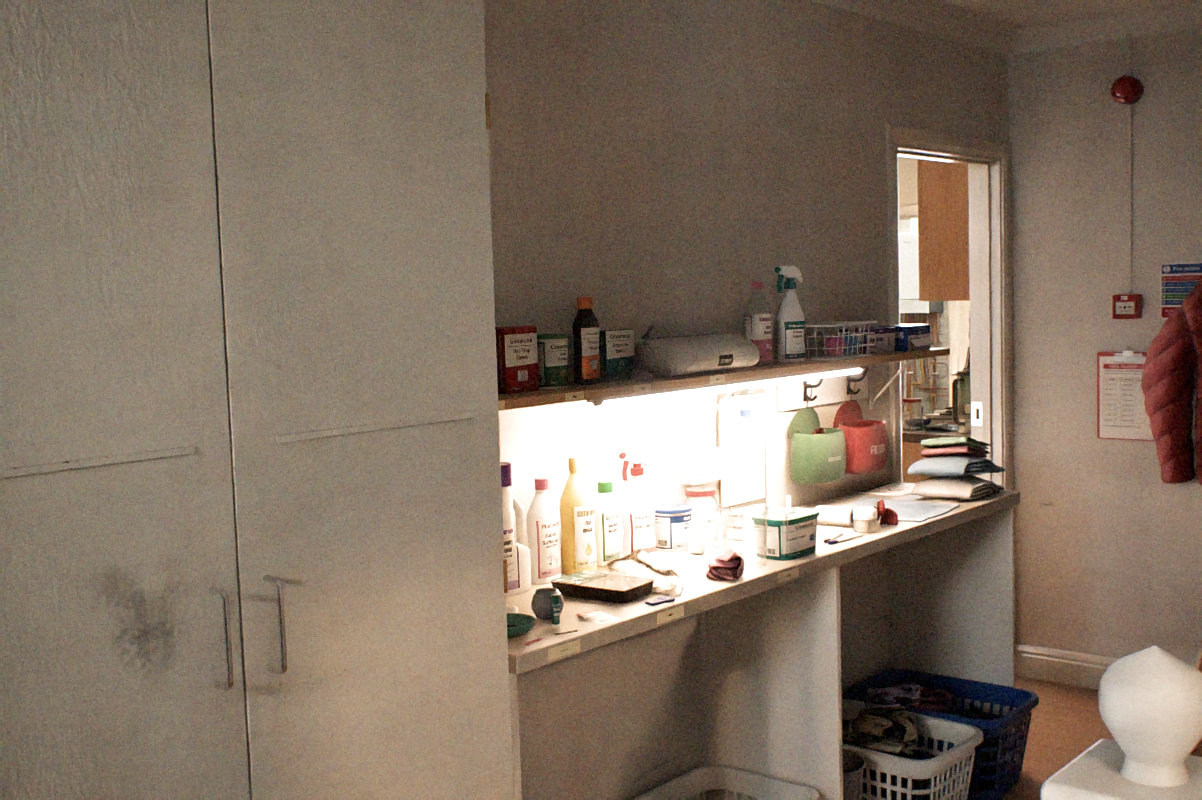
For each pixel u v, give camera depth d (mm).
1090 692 4862
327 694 2070
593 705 3245
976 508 3813
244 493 1943
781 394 3804
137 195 1799
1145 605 4766
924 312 11673
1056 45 4798
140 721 1827
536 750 3095
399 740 2185
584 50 3146
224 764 1931
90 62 1742
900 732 3699
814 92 3920
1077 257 4822
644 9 3310
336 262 2057
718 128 3562
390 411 2149
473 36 2261
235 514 1936
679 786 3399
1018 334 4994
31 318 1693
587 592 2797
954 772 3761
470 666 2302
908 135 4332
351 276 2080
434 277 2211
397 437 2161
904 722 3700
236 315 1924
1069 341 4868
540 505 2953
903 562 4310
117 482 1790
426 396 2206
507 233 2970
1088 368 4830
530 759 3080
